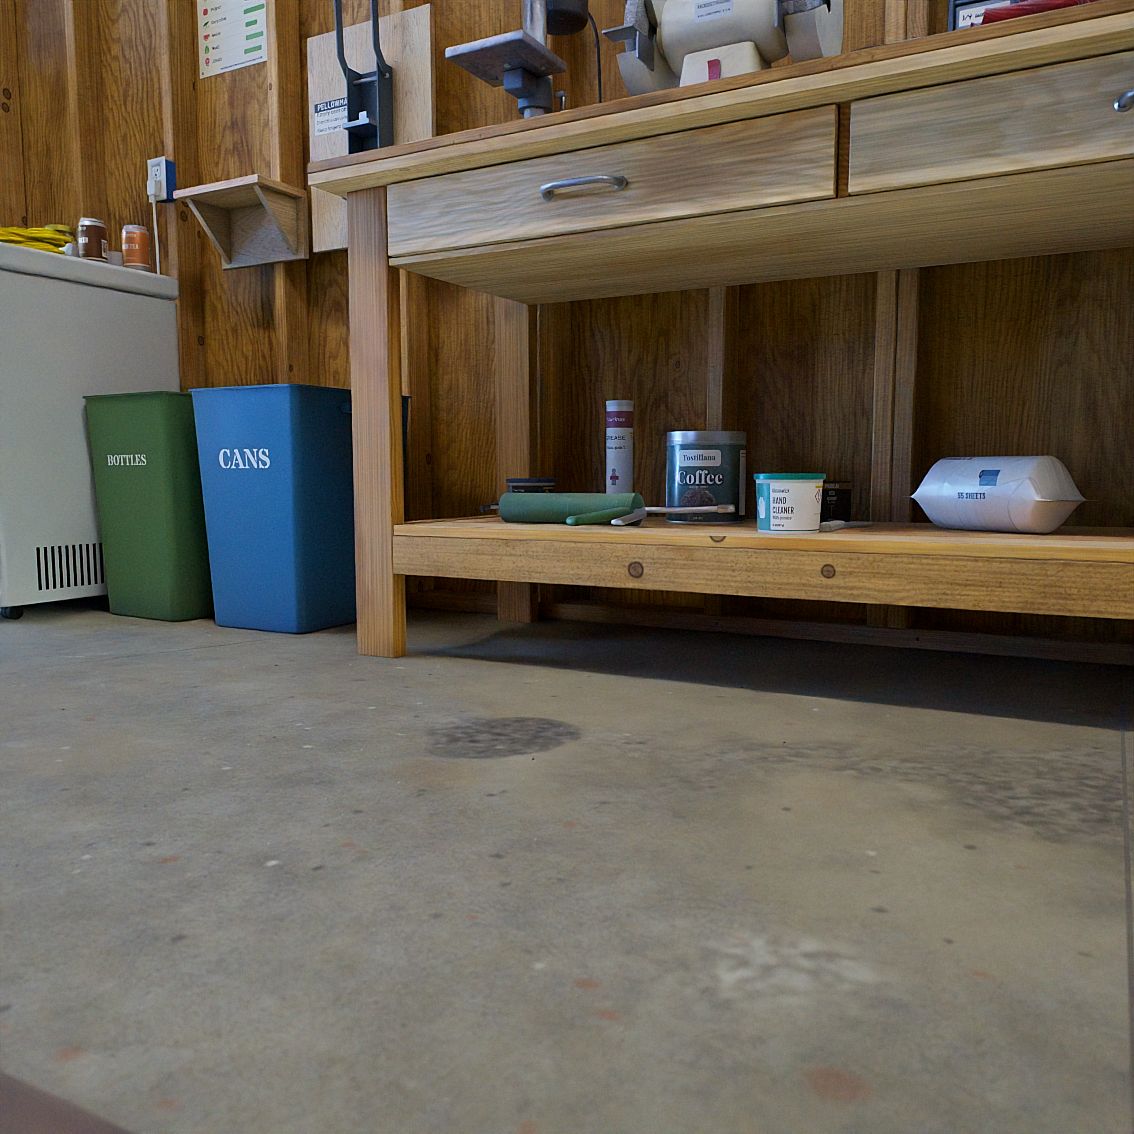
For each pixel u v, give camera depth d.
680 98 1.381
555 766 1.148
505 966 0.684
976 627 1.912
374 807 1.009
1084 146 1.197
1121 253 1.748
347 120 2.350
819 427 2.035
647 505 2.239
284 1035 0.601
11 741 1.258
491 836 0.928
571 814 0.987
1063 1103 0.535
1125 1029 0.606
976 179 1.292
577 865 0.859
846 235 1.522
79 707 1.439
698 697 1.496
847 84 1.278
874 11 1.911
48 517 2.291
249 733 1.295
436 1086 0.551
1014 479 1.473
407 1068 0.568
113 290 2.432
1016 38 1.174
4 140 3.148
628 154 1.485
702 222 1.453
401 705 1.448
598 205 1.517
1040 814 0.985
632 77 1.519
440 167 1.623
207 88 2.784
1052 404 1.823
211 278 2.843
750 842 0.912
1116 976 0.669
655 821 0.967
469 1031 0.605
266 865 0.861
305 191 2.519
